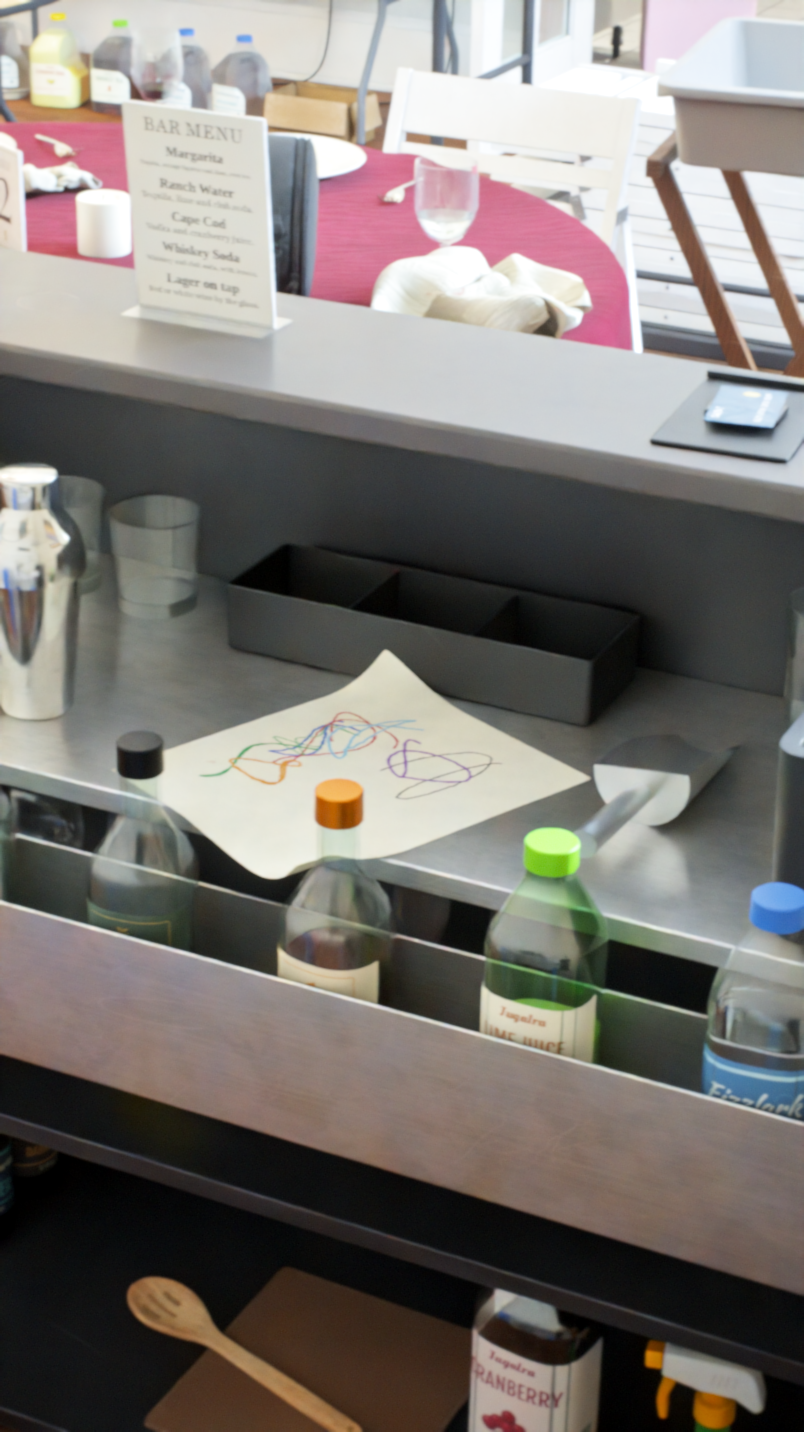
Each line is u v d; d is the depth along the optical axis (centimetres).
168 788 205.7
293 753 211.5
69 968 200.9
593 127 441.5
